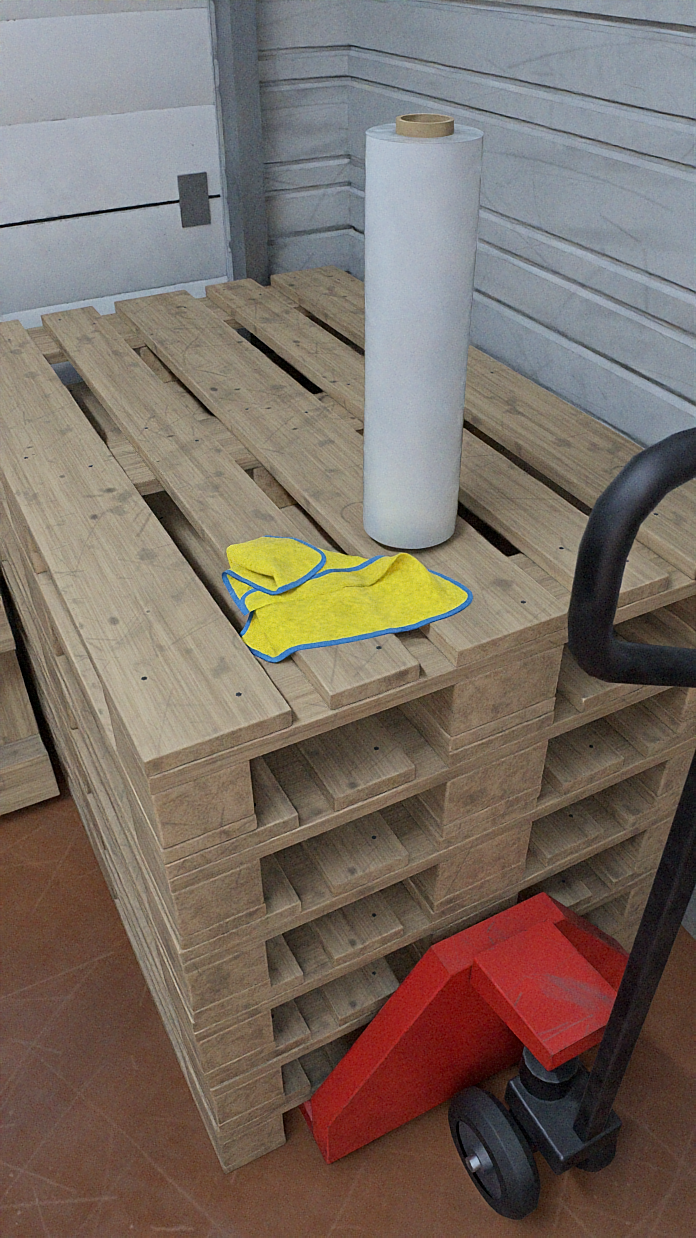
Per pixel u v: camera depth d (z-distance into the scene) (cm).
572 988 112.3
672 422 135.9
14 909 172.2
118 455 133.7
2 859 181.3
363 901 122.6
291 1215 131.0
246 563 104.0
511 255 158.5
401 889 126.7
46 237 178.3
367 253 91.4
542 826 132.3
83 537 112.4
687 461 51.3
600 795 137.6
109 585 104.5
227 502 118.7
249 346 160.3
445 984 118.1
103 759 120.1
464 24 150.0
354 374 150.5
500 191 154.9
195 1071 131.3
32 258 179.2
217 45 171.6
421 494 103.6
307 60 180.9
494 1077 147.0
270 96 181.4
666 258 127.6
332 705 91.0
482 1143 124.8
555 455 128.4
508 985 113.3
